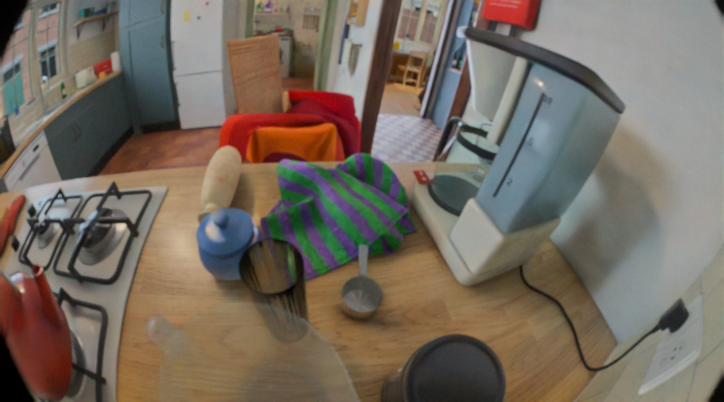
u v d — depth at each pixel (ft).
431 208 1.361
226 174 1.186
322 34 8.885
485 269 1.004
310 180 1.273
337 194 1.206
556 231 1.471
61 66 2.214
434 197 1.427
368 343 0.841
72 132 2.956
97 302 0.543
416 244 1.291
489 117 1.073
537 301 1.074
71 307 0.422
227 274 0.824
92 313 0.490
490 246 0.914
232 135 3.537
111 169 5.005
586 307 1.040
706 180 0.335
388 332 0.890
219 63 6.372
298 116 3.400
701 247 0.351
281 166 1.375
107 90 4.363
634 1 0.473
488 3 1.631
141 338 0.568
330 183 1.235
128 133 6.390
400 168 1.860
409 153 8.484
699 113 0.319
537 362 0.791
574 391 0.630
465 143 1.185
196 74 6.281
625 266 0.893
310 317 0.885
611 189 1.028
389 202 1.276
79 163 3.474
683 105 0.426
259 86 4.088
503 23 1.631
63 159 2.692
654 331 0.380
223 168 1.193
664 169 0.639
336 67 9.666
